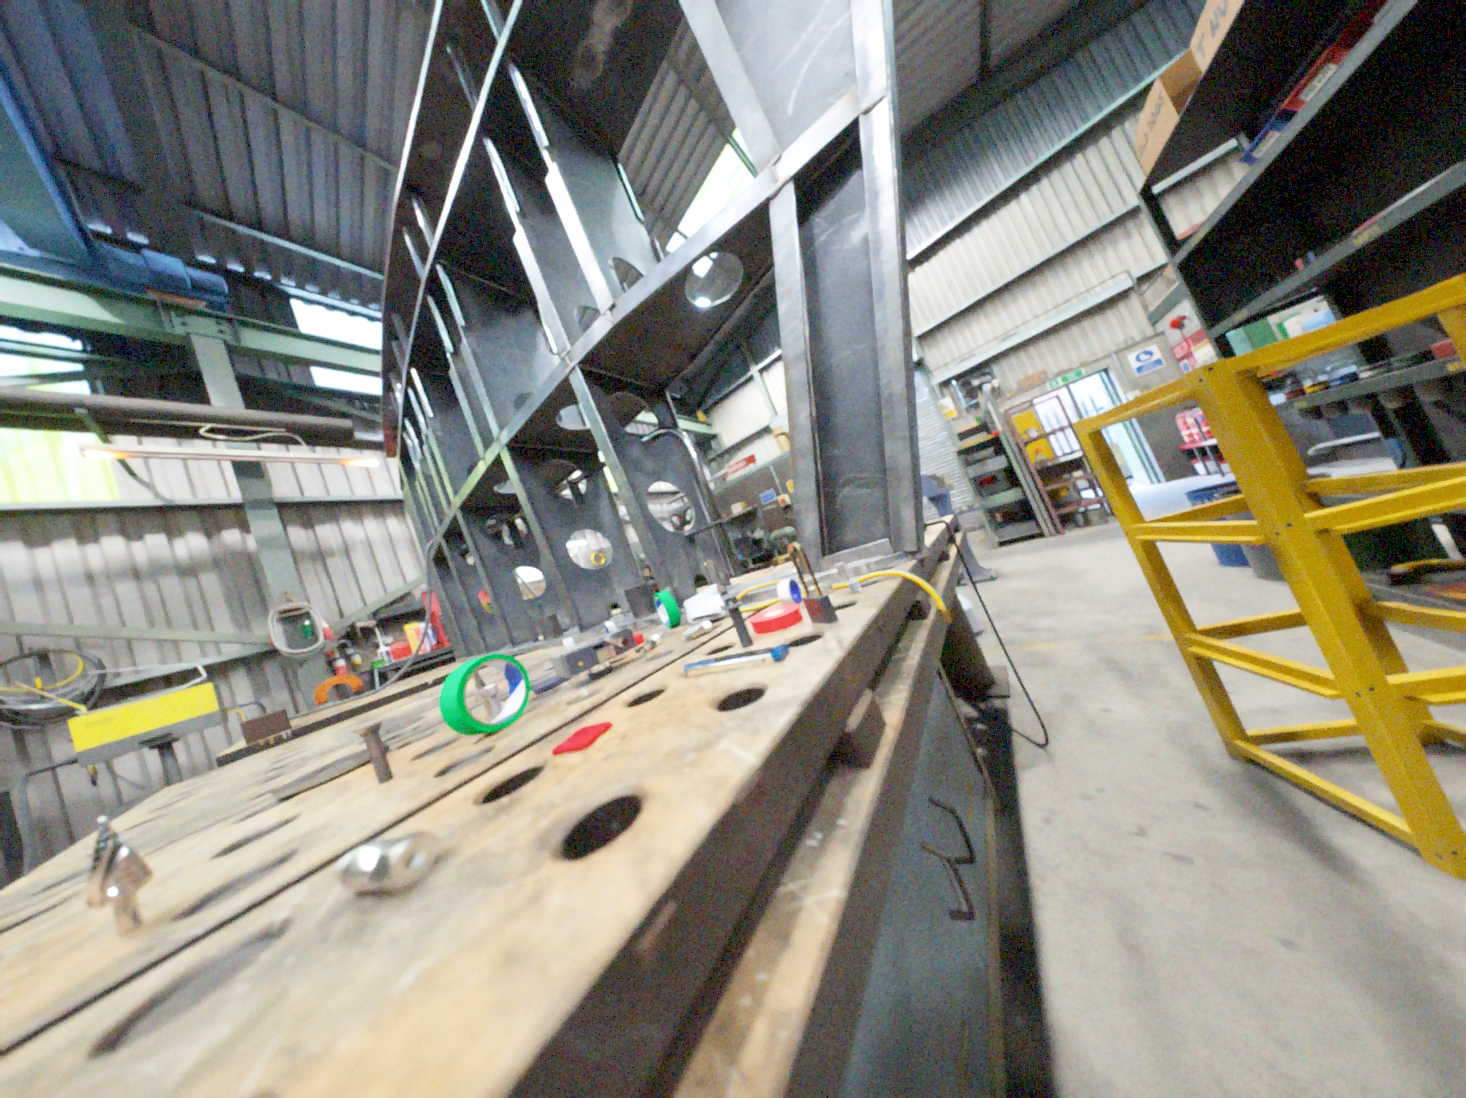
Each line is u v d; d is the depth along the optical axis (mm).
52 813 2499
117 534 3017
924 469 6610
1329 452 3238
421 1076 90
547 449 1380
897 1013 354
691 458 999
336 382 4496
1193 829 717
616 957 109
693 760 201
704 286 7207
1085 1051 493
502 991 105
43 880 377
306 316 4483
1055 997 552
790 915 175
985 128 5502
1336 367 2918
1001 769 1012
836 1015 149
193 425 2875
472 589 2025
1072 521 4358
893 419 628
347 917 161
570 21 864
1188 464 4771
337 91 3382
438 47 1022
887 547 666
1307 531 566
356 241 4381
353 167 3854
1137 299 4920
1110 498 882
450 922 138
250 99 3219
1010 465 4212
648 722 280
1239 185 943
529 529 1892
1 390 2280
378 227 4356
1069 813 827
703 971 127
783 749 199
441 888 160
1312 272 869
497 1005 102
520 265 1406
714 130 4990
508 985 106
